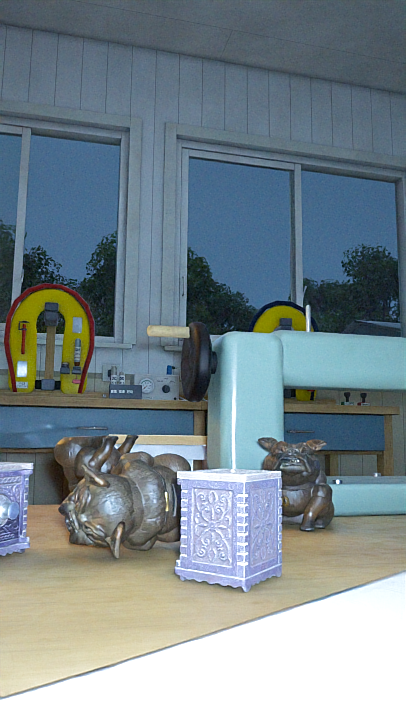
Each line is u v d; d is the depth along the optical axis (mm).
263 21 2907
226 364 822
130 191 2978
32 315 2482
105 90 3032
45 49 2981
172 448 1447
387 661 271
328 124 3342
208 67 3200
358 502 798
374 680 249
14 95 2908
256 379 823
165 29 2975
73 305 2531
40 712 215
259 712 219
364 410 2460
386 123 3444
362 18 2872
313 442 706
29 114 2906
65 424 2161
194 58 3186
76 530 506
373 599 375
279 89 3293
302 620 331
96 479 489
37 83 2946
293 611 349
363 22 2900
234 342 823
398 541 601
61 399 2158
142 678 248
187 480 432
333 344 875
